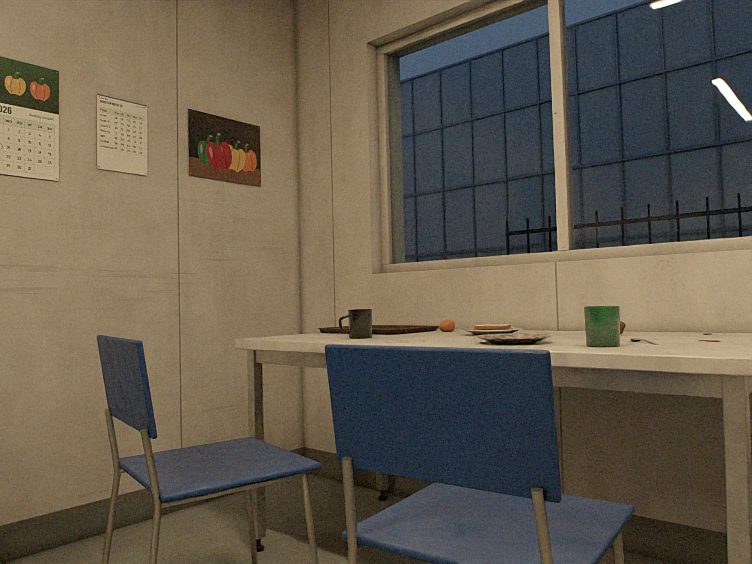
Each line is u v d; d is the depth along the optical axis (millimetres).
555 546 978
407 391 949
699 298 1866
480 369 870
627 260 2014
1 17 2082
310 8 3074
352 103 2869
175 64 2602
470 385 883
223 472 1464
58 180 2206
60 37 2235
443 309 2508
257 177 2912
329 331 2363
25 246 2116
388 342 1751
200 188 2674
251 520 1827
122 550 2111
